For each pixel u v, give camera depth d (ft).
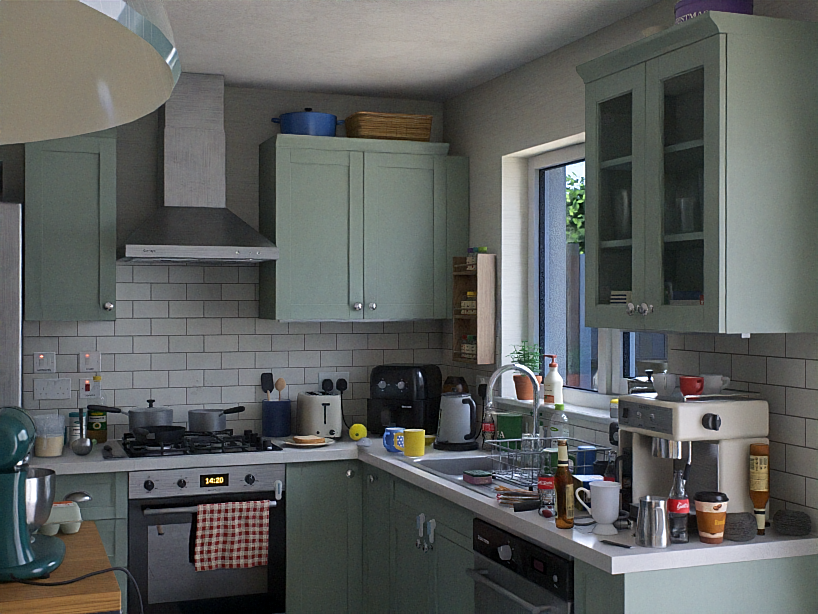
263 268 15.313
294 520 13.841
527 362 14.110
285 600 13.828
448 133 16.411
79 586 7.252
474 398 15.411
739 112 8.493
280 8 11.347
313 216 14.835
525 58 13.664
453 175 15.546
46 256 13.617
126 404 14.933
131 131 14.984
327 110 15.974
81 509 12.925
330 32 12.352
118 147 14.923
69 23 1.291
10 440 7.335
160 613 13.244
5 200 14.412
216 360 15.369
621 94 9.808
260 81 15.103
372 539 13.887
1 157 14.395
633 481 9.324
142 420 14.205
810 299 8.736
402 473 12.413
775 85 8.614
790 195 8.666
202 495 13.566
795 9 9.167
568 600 8.886
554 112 13.212
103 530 13.014
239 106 15.513
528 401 13.901
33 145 13.538
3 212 12.372
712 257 8.513
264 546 13.476
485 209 15.129
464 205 15.607
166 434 13.441
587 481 9.843
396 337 16.324
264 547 13.476
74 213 13.735
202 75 14.546
